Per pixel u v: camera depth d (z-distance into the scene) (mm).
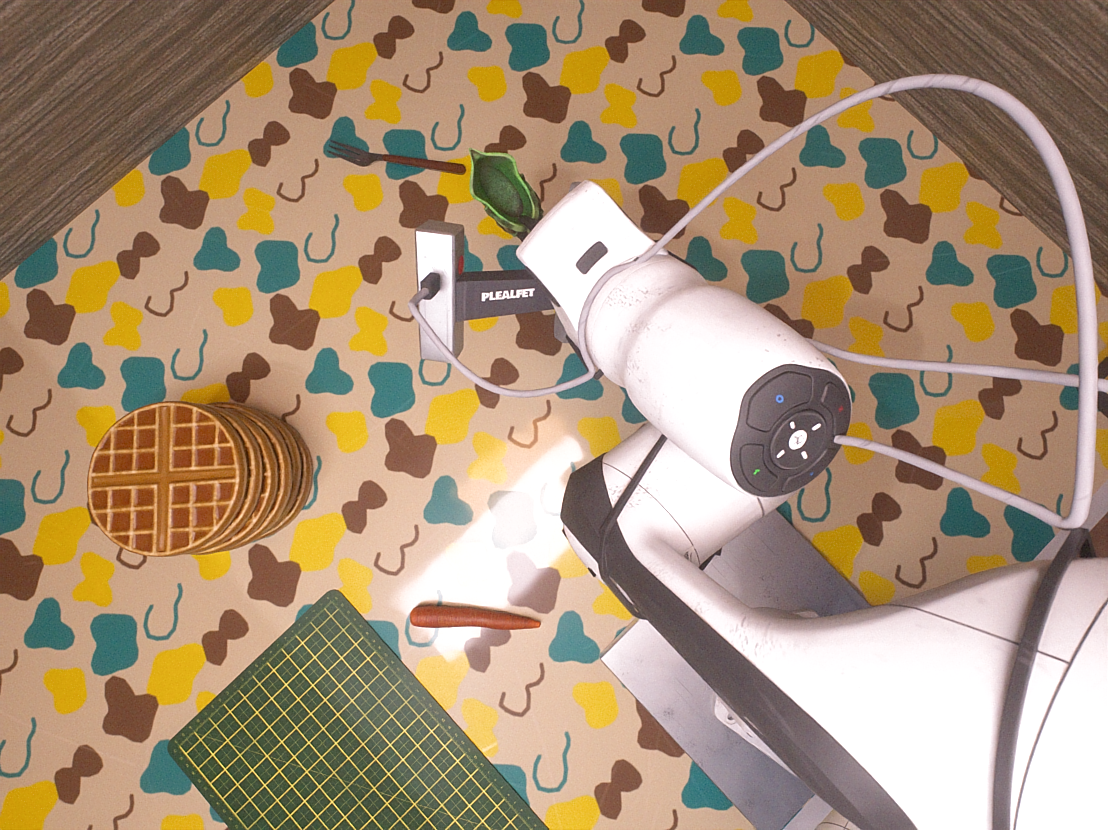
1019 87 671
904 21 717
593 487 338
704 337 261
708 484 321
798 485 267
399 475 747
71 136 707
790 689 199
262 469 632
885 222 784
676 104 807
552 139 801
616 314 314
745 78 811
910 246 780
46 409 760
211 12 717
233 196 794
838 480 743
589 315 332
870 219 785
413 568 732
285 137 804
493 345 767
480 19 824
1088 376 176
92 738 710
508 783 699
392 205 791
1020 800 143
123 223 790
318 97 811
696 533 324
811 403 244
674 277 311
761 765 687
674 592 265
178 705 714
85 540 739
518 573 731
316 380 762
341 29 824
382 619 725
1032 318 767
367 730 706
